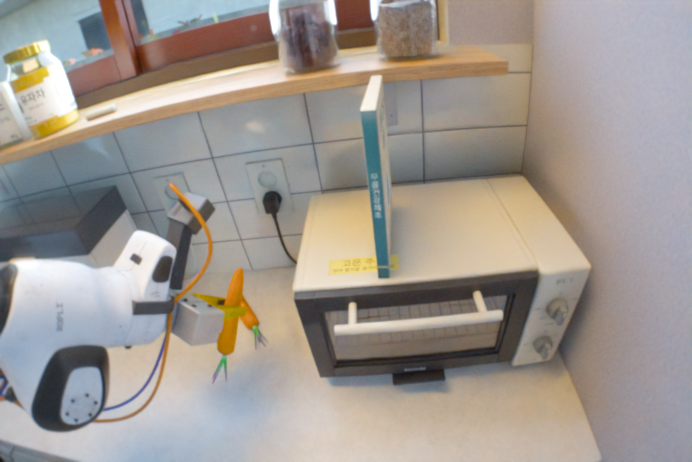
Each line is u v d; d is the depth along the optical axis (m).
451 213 0.522
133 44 0.623
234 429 0.506
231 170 0.677
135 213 0.740
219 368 0.524
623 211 0.358
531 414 0.461
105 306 0.297
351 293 0.420
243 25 0.615
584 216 0.451
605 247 0.403
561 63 0.447
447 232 0.486
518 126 0.611
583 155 0.435
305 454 0.466
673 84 0.248
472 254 0.442
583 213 0.453
